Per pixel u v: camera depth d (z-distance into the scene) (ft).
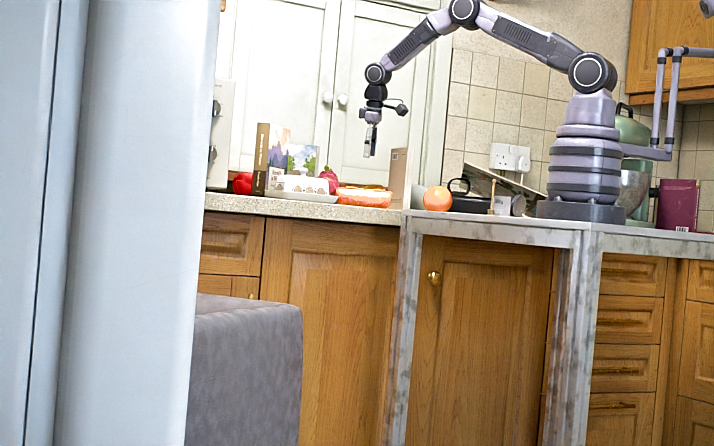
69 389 1.193
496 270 8.621
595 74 7.156
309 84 9.754
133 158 1.202
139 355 1.219
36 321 1.194
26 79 1.136
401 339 7.476
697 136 11.998
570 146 7.117
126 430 1.216
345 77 9.917
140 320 1.217
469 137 10.657
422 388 8.281
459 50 10.532
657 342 9.601
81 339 1.190
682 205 10.332
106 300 1.195
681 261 9.637
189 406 4.308
